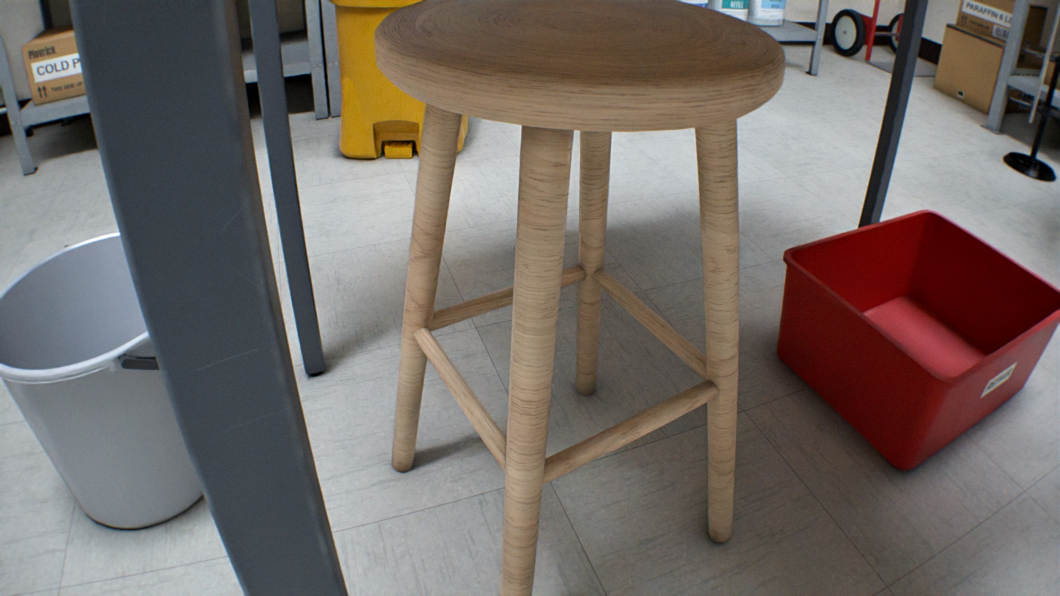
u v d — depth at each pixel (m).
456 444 0.834
